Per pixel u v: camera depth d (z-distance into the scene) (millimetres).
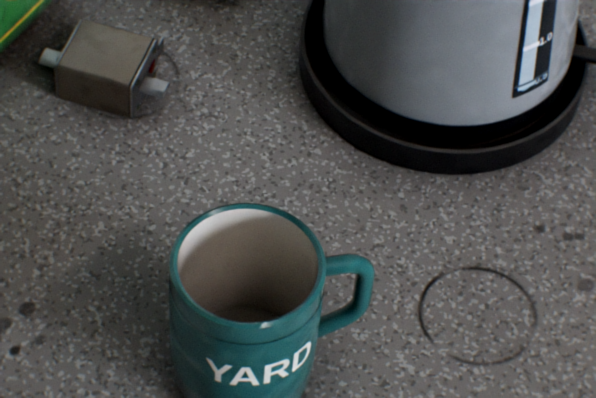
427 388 983
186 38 1139
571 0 1039
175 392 972
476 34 1011
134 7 1153
